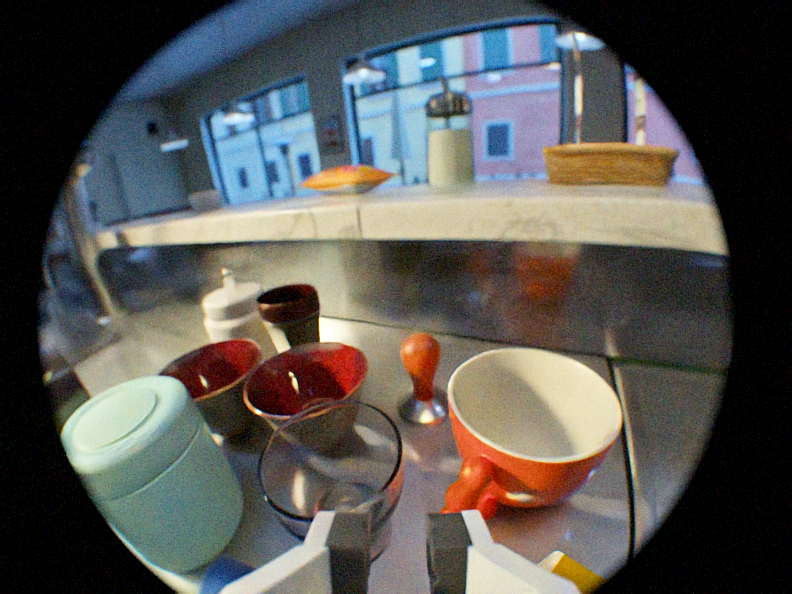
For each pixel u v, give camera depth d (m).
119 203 4.743
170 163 5.434
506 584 0.053
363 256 0.456
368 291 0.481
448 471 0.247
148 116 4.854
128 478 0.137
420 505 0.222
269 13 2.973
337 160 4.162
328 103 3.846
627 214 0.222
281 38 3.690
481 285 0.391
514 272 0.365
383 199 0.361
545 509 0.205
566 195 0.247
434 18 2.867
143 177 5.034
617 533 0.176
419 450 0.270
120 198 4.743
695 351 0.298
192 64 3.889
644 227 0.219
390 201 0.328
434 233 0.306
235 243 0.582
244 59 4.074
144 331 0.583
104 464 0.131
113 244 0.690
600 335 0.347
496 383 0.259
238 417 0.287
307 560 0.060
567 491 0.168
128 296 0.840
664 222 0.210
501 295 0.385
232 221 0.438
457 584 0.064
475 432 0.178
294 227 0.387
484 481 0.162
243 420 0.297
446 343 0.427
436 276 0.415
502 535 0.193
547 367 0.243
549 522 0.196
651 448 0.232
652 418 0.260
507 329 0.401
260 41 3.715
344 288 0.501
